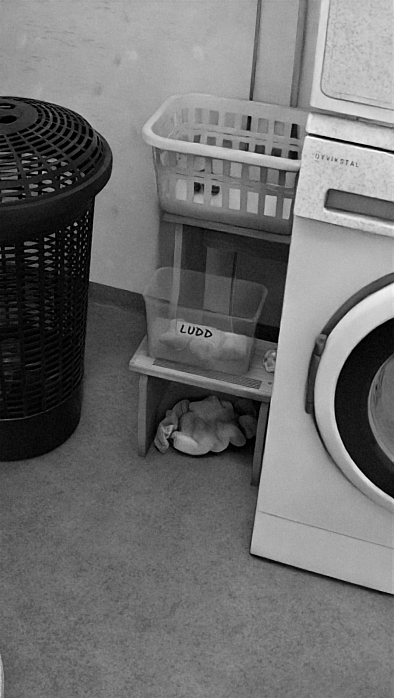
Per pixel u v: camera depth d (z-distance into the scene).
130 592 1.613
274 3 1.759
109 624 1.555
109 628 1.548
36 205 1.476
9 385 1.886
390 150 1.202
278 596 1.621
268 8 1.769
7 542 1.689
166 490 1.822
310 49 1.787
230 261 2.131
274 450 1.518
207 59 1.875
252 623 1.571
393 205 1.235
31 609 1.571
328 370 1.353
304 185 1.235
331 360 1.341
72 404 1.877
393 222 1.235
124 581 1.633
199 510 1.783
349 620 1.583
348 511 1.536
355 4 1.083
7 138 1.512
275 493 1.571
